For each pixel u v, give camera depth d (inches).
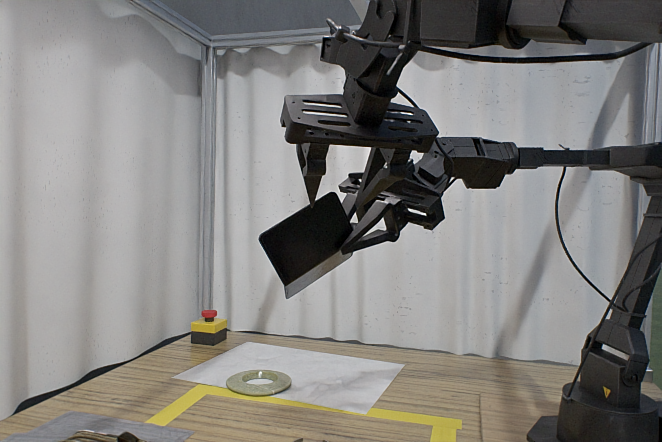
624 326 27.84
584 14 11.06
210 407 34.59
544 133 46.81
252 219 54.53
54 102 36.07
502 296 48.16
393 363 45.18
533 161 26.74
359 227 22.87
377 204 23.14
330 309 53.38
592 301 45.75
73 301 38.14
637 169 28.16
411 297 50.09
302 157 19.65
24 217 34.37
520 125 46.53
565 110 45.85
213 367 42.83
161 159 48.32
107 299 42.40
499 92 47.41
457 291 48.42
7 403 32.20
